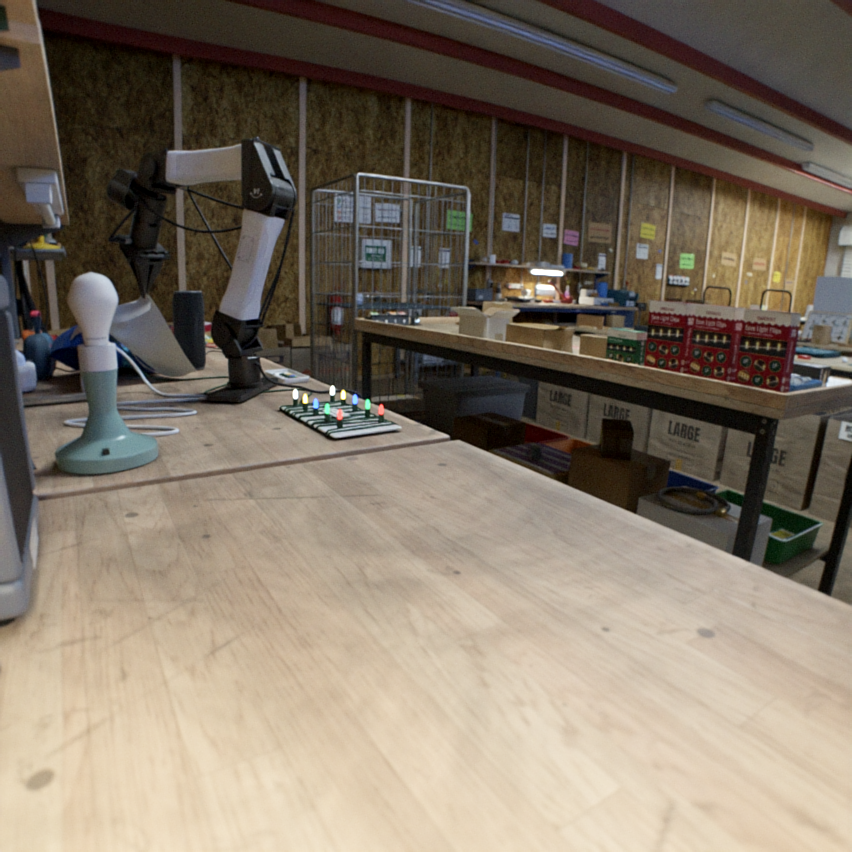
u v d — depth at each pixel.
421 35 4.328
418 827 0.223
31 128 0.742
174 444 0.750
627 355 1.746
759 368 1.386
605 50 4.531
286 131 5.363
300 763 0.254
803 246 11.290
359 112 5.698
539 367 2.064
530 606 0.396
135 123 4.649
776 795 0.237
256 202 0.947
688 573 0.444
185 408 0.958
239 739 0.266
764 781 0.244
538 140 6.989
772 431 1.372
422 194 6.326
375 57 4.920
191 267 5.225
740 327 1.452
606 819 0.227
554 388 4.499
